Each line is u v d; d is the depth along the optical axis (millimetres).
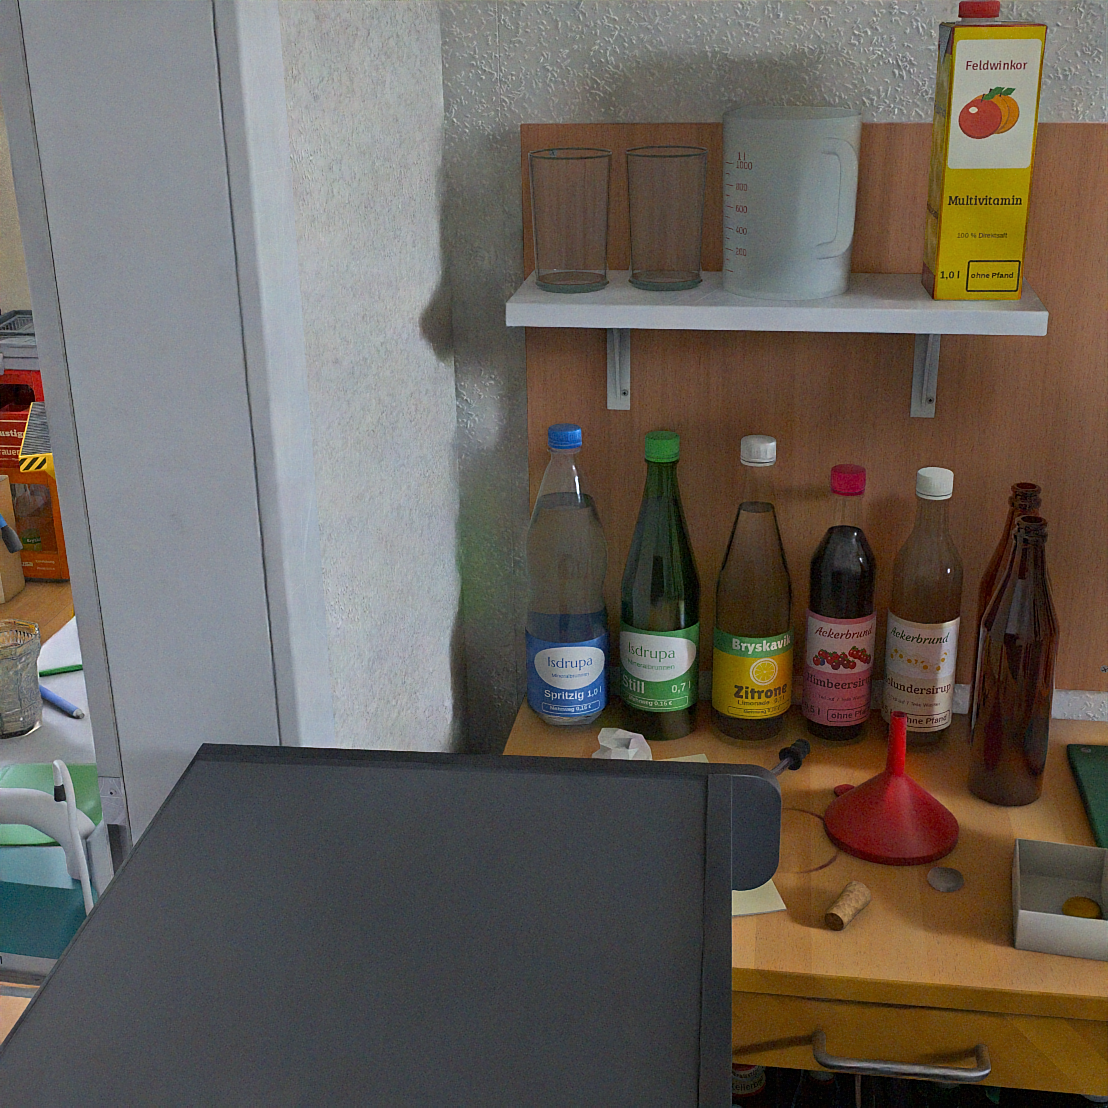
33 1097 701
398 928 819
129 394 944
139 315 924
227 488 957
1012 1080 1148
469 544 1539
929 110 1324
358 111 1119
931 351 1382
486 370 1470
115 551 986
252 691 1008
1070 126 1299
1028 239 1337
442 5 1354
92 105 882
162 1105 695
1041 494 1418
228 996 767
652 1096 695
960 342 1379
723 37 1328
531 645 1463
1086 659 1470
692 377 1428
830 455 1435
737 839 974
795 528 1467
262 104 893
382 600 1242
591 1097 695
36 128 892
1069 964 1140
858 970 1137
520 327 1450
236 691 1010
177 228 901
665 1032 736
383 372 1217
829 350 1400
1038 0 1279
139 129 883
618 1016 748
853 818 1292
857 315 1234
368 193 1153
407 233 1275
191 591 988
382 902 842
